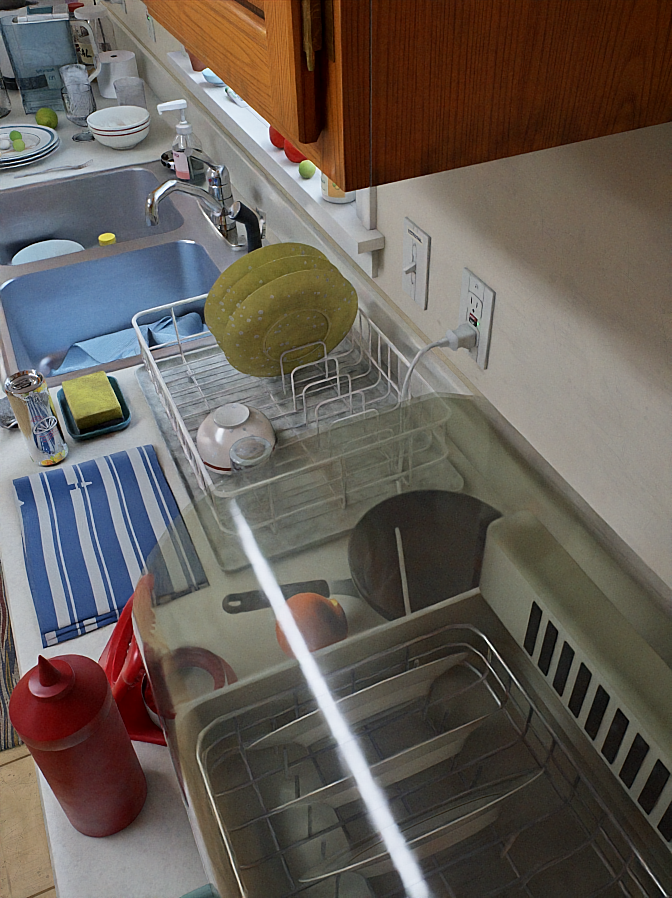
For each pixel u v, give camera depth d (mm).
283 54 487
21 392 1052
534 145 553
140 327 1694
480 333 1013
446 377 1110
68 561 998
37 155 1940
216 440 1066
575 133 561
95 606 943
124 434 1190
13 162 1906
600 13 512
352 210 1274
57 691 631
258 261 1128
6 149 1990
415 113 501
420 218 1083
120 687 741
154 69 2247
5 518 1066
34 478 1089
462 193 964
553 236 825
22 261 1890
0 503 1087
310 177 1368
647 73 555
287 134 580
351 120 486
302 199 1458
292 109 500
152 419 1214
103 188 1929
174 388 1264
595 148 729
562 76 528
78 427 1176
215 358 1323
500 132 535
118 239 2012
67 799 701
